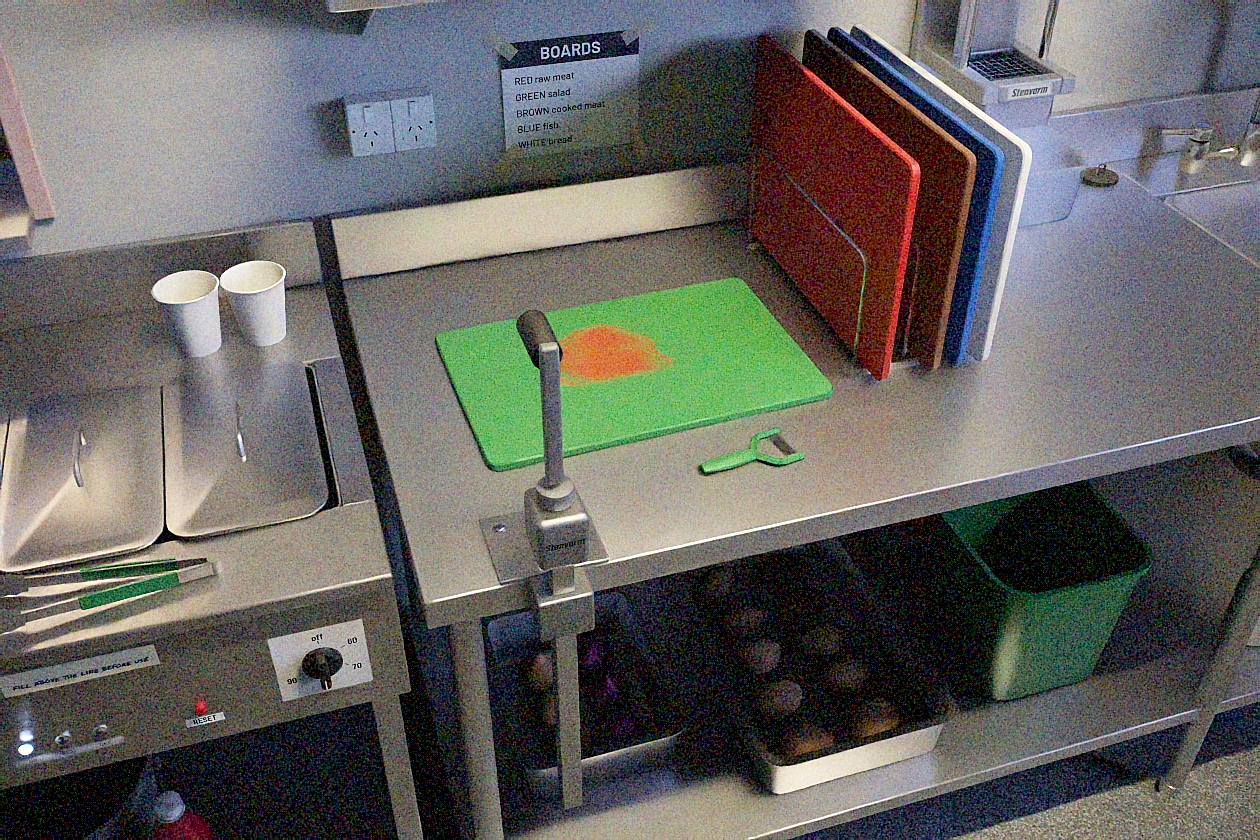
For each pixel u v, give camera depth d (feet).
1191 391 5.073
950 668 6.691
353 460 4.699
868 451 4.749
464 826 5.889
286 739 6.381
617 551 4.295
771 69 5.487
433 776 7.056
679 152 6.025
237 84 5.172
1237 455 7.249
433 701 6.501
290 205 5.559
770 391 5.001
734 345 5.273
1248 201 6.695
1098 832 6.766
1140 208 6.386
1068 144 6.665
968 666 6.536
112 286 5.451
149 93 5.083
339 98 5.343
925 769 6.158
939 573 6.614
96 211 5.300
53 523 4.351
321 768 6.235
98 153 5.160
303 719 6.486
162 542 4.648
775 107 5.522
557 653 4.269
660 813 5.949
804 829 5.934
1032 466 4.677
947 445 4.780
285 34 5.115
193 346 5.220
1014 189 4.675
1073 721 6.401
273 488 4.507
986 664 6.362
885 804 6.034
